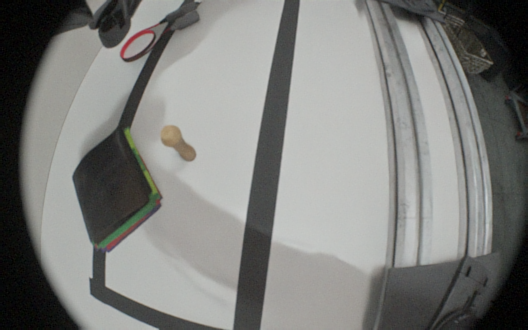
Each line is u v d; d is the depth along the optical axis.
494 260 0.172
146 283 0.222
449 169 0.259
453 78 0.261
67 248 0.229
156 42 0.332
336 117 0.284
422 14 0.309
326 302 0.217
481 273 0.161
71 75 0.293
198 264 0.232
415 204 0.208
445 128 0.279
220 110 0.290
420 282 0.177
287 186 0.258
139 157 0.264
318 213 0.248
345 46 0.324
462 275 0.165
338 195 0.254
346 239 0.239
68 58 0.269
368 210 0.248
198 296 0.220
